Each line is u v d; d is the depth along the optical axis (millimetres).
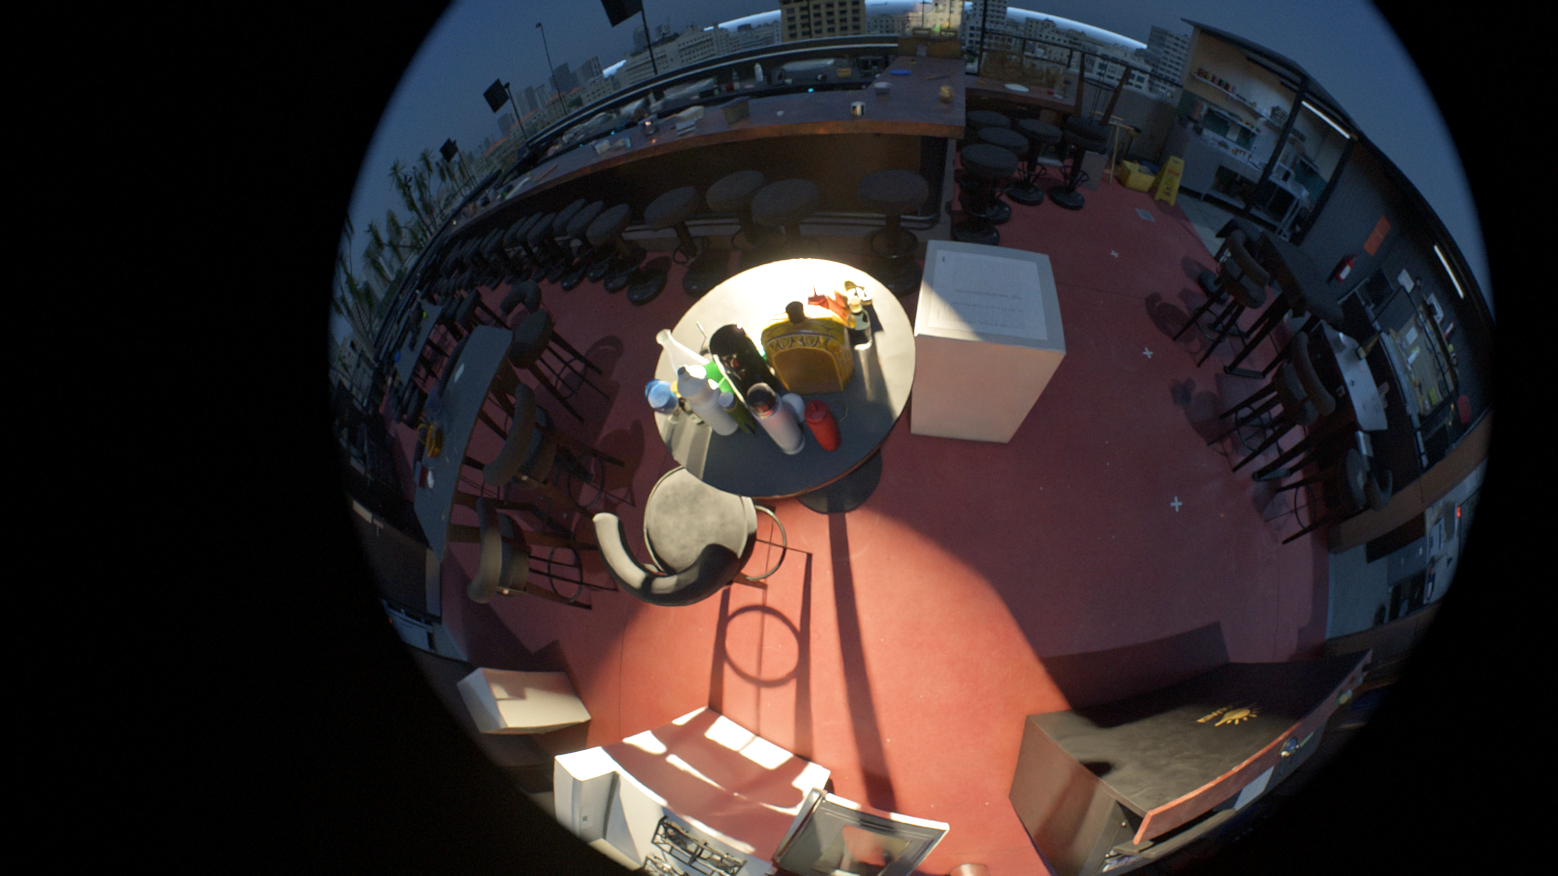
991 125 2637
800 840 431
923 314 1281
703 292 2474
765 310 1087
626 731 761
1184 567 1456
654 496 960
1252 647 1031
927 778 891
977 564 1566
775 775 700
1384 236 1438
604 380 2065
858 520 1683
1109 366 2216
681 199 1943
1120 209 3367
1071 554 1573
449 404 772
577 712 659
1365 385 946
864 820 573
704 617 1325
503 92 2247
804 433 867
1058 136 2628
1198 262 2965
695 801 326
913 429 1900
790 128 1876
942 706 1151
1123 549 1563
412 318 1012
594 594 1251
